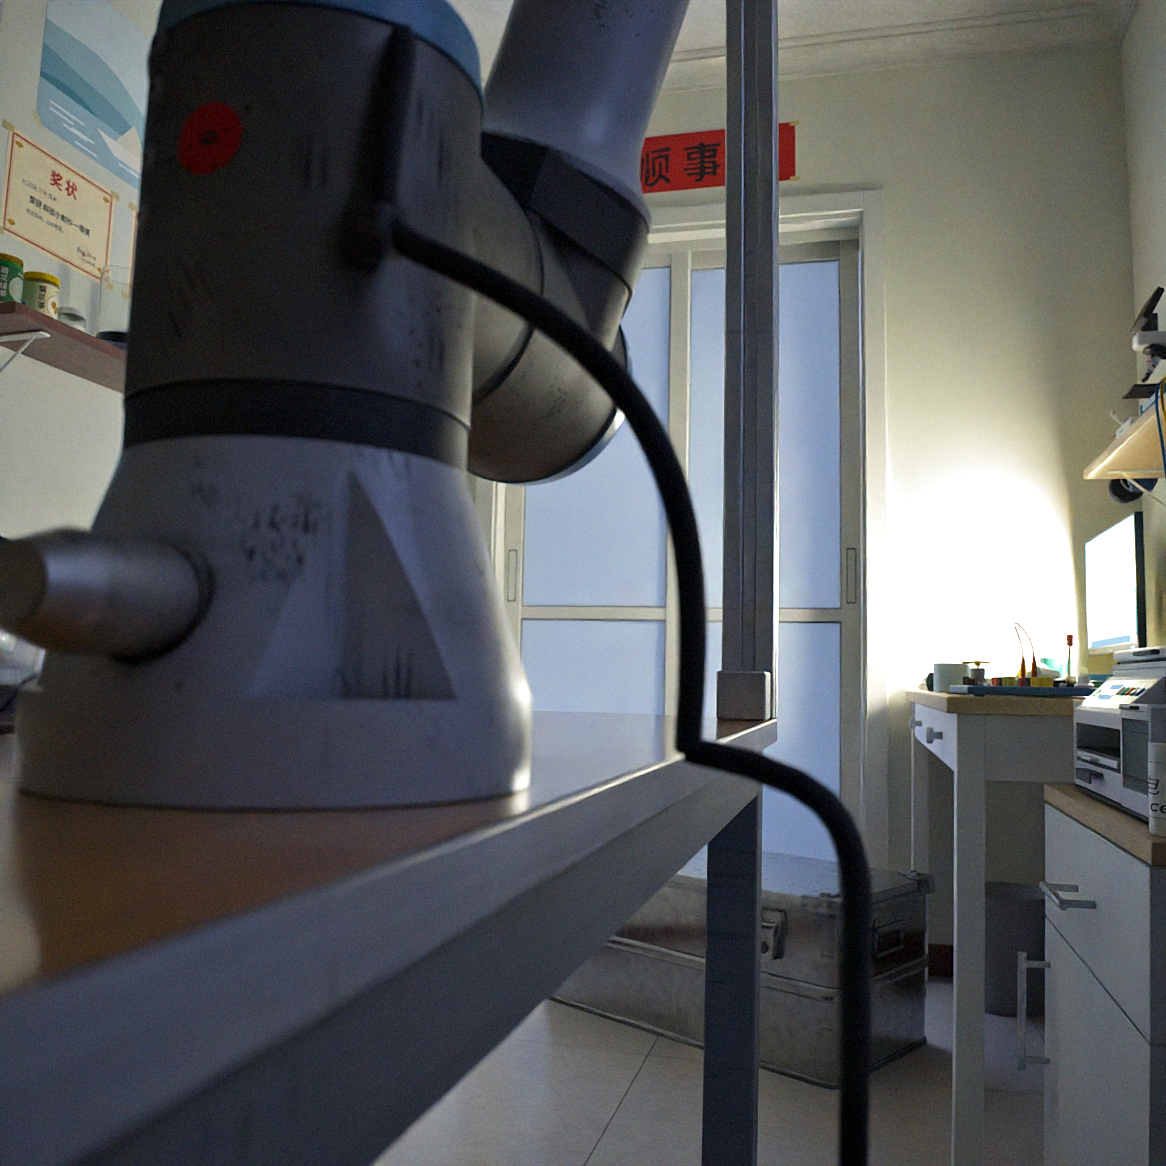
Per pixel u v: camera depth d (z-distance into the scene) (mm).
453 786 229
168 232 244
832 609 2953
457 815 209
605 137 368
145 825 184
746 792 704
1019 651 2709
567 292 349
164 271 243
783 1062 1982
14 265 1785
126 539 204
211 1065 114
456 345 266
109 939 106
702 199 3049
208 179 240
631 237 373
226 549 221
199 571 218
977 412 2792
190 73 246
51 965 96
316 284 238
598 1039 2161
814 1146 1666
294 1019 131
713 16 2862
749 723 706
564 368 357
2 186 1889
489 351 310
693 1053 2088
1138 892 948
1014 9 2777
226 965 117
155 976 105
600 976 2324
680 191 3069
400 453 246
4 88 1887
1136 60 2629
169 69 251
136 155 2252
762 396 812
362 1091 170
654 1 372
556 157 333
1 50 1877
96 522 243
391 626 233
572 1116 1770
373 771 216
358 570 234
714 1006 771
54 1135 91
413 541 239
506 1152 1625
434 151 258
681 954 2165
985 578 2748
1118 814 1102
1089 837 1155
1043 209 2795
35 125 1965
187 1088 110
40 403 1990
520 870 217
